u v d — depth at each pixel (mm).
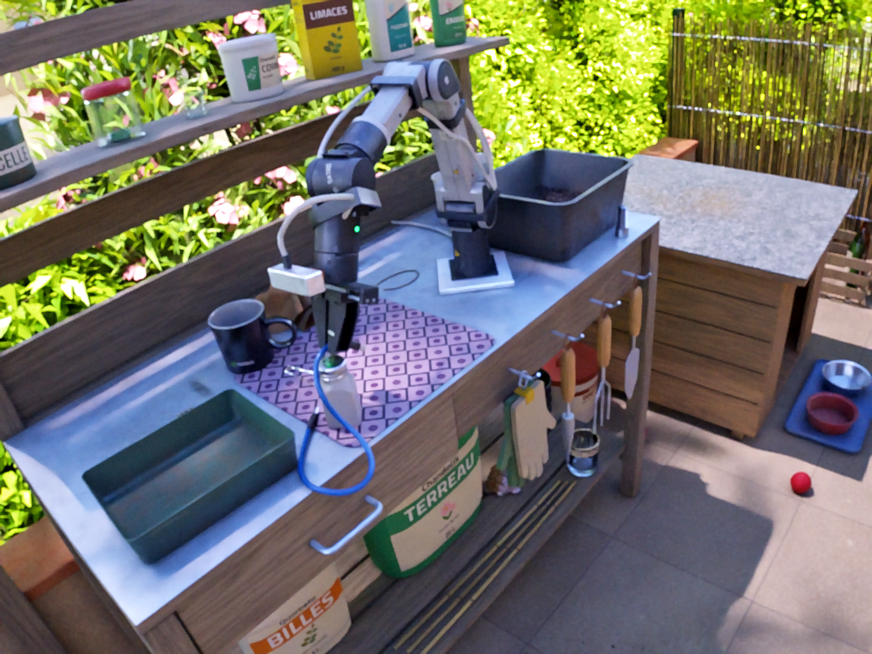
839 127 2556
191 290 1162
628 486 1788
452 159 1070
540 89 2872
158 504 777
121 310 1065
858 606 1380
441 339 1047
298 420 907
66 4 1422
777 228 1780
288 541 783
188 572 684
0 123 742
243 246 1224
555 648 1426
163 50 1709
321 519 820
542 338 1167
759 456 1869
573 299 1218
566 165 1444
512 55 2719
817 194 1977
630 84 3095
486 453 1743
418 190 1555
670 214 1935
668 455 1927
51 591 1137
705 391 1926
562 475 1639
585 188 1435
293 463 808
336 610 1251
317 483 792
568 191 1444
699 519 1698
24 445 913
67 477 841
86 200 1572
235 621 747
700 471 1852
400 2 1213
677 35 2867
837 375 2128
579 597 1539
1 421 918
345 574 1443
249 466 751
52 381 998
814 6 2678
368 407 912
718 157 3017
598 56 3069
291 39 1704
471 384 1030
